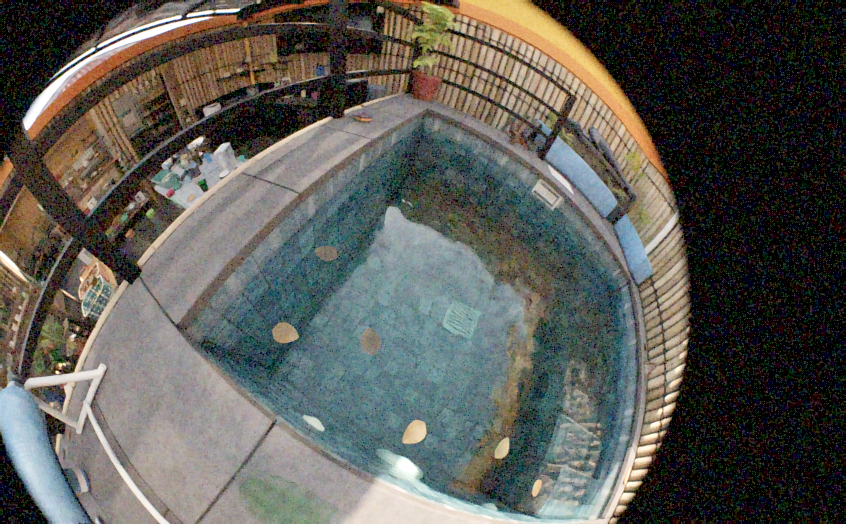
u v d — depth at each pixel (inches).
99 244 12.66
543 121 41.38
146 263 19.92
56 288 8.92
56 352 33.85
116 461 9.76
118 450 11.10
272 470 12.49
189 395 14.51
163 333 16.59
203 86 79.09
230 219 21.99
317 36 57.30
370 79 78.68
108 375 14.33
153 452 11.92
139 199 92.48
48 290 7.89
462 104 65.44
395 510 10.97
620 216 27.12
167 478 11.06
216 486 11.49
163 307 17.67
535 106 38.46
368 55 60.83
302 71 88.07
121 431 12.12
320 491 11.88
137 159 78.13
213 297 21.63
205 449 12.78
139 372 14.90
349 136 30.23
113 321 16.87
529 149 44.00
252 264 25.08
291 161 26.63
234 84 95.72
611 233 29.82
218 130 99.94
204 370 15.45
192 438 13.04
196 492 10.96
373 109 37.93
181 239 21.11
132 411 13.23
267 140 127.42
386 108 38.93
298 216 28.03
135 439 12.10
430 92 42.84
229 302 24.79
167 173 67.47
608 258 29.12
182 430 13.22
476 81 49.32
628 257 22.83
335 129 31.81
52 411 6.35
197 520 9.68
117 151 61.82
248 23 52.60
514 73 31.90
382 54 60.65
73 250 9.95
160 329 16.74
